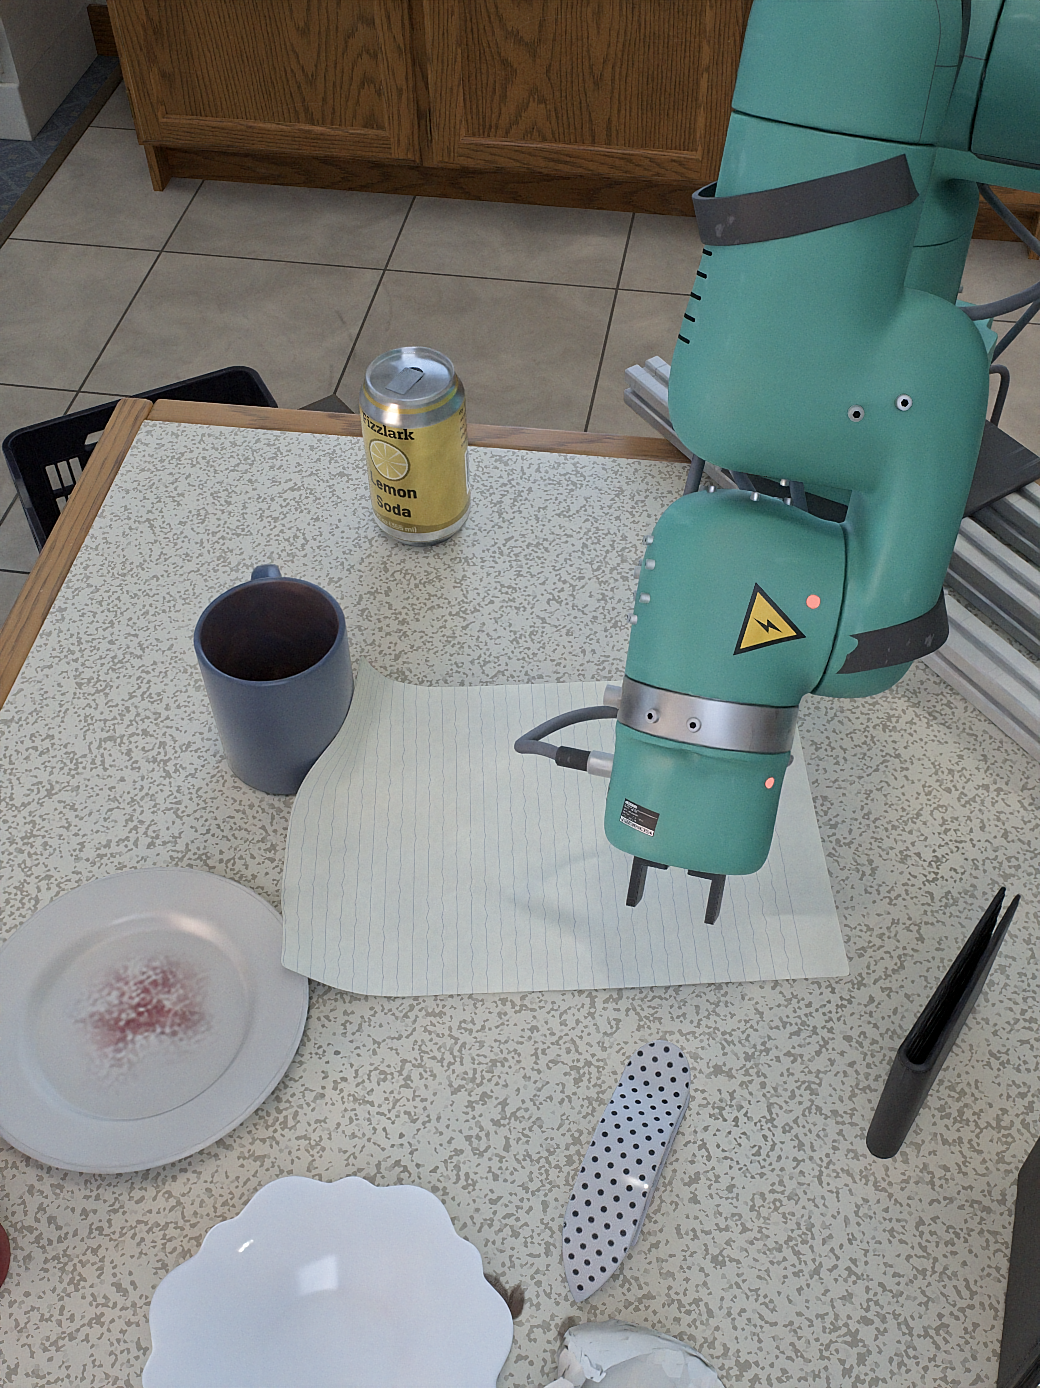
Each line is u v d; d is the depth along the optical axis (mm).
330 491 1018
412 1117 715
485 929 783
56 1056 732
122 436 1060
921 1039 668
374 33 2383
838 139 525
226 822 833
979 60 576
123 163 2775
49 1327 652
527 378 2321
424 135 2514
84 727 881
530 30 2336
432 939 780
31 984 750
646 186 2592
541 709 884
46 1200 690
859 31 510
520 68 2385
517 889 800
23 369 2357
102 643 926
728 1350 641
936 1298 655
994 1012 747
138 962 767
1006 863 806
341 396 2298
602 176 2503
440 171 2638
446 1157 701
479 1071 730
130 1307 657
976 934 673
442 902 795
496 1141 706
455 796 842
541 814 832
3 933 787
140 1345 647
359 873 808
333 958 765
